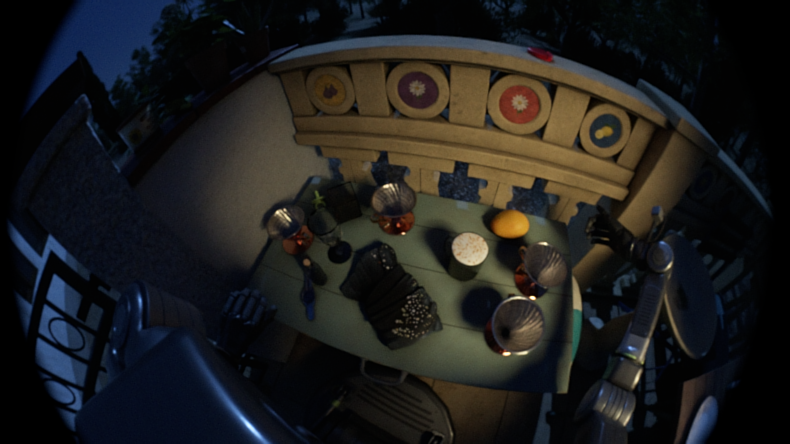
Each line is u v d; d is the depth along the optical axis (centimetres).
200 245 48.6
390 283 51.9
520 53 37.9
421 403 59.2
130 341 9.3
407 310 46.9
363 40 51.1
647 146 35.2
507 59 36.7
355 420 54.2
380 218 69.3
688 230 40.5
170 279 38.6
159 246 35.4
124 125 24.1
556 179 54.6
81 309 15.1
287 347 91.2
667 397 35.7
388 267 55.1
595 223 45.2
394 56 44.3
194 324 17.1
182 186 41.0
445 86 50.5
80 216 15.1
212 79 44.1
